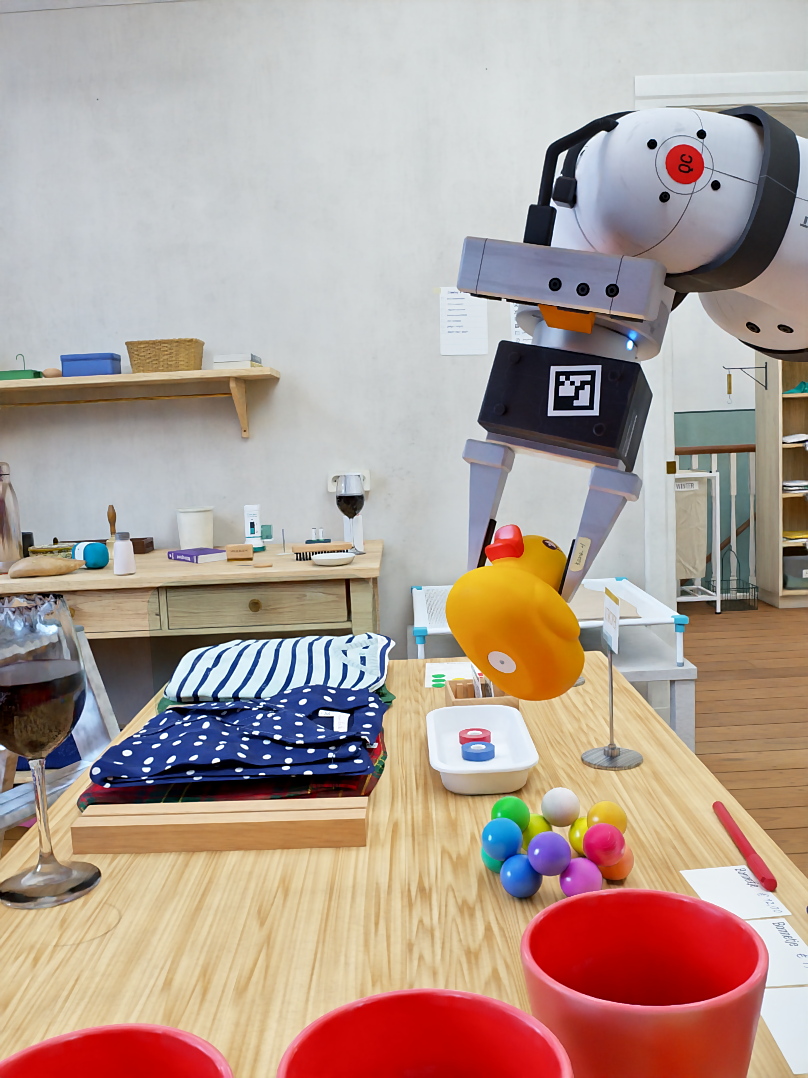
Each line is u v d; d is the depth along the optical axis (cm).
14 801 152.1
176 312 297.7
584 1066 39.4
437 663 136.4
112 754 86.7
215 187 293.5
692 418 669.6
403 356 299.0
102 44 288.9
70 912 67.4
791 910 63.1
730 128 42.5
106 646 309.3
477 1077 38.8
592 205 43.8
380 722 96.5
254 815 77.8
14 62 289.5
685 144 41.8
